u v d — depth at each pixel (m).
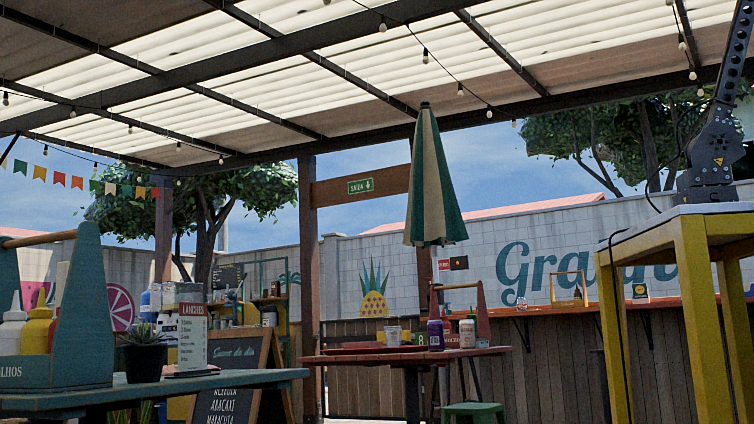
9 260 1.294
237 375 1.388
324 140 6.710
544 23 4.314
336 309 12.413
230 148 7.279
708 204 0.992
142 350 1.259
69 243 11.592
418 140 4.256
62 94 5.595
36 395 1.043
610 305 1.398
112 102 5.162
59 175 6.664
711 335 0.955
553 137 13.727
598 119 13.264
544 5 4.107
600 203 10.182
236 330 3.394
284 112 6.064
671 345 4.722
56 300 2.547
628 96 5.164
